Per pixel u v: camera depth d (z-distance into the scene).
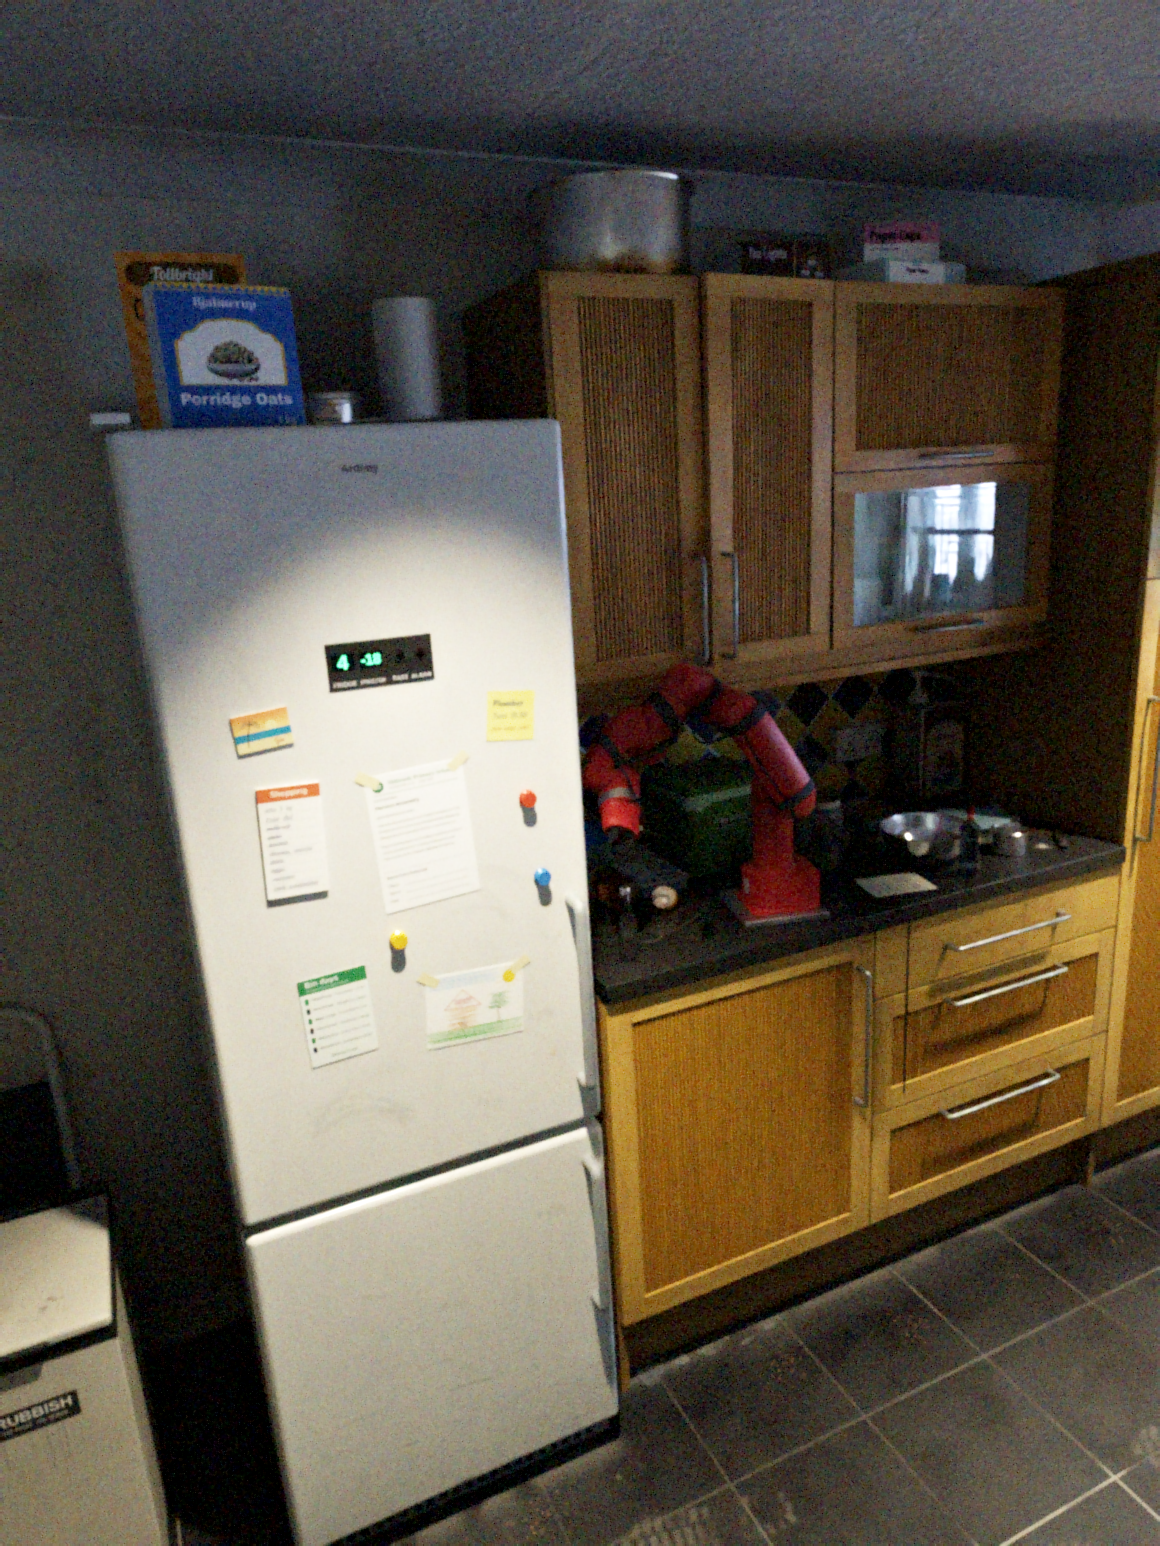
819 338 1.954
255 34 1.394
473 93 1.642
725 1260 2.097
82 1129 2.095
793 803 1.897
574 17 1.399
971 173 2.252
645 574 1.915
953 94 1.770
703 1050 1.953
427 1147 1.644
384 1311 1.677
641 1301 2.018
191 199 1.819
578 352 1.765
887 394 2.056
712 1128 2.006
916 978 2.145
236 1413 2.086
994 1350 2.131
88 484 1.852
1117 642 2.262
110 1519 1.626
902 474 2.105
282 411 1.520
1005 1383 2.052
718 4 1.385
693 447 1.895
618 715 1.889
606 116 1.778
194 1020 2.143
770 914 2.031
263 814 1.415
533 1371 1.834
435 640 1.470
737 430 1.916
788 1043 2.043
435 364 1.799
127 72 1.490
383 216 1.962
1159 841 2.390
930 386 2.092
